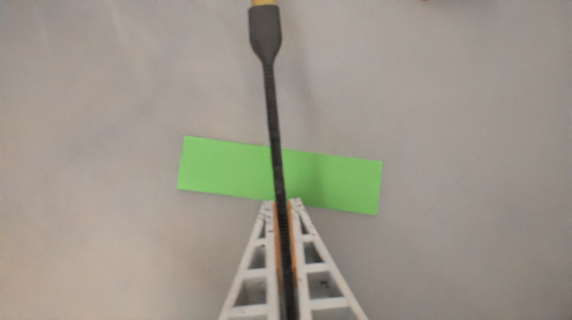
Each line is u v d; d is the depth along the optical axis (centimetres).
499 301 17.3
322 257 13.1
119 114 18.2
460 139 18.1
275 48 16.0
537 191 17.8
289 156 17.8
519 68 18.4
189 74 18.4
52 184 17.9
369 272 17.5
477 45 18.5
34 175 17.9
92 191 17.8
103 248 17.6
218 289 17.4
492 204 17.8
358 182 17.7
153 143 18.1
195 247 17.6
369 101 18.2
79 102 18.2
